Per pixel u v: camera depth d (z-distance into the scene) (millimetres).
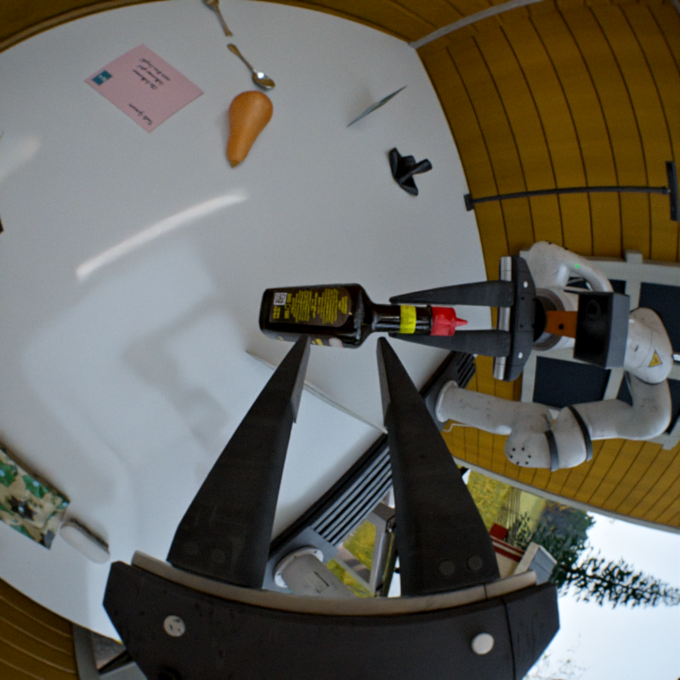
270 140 348
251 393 394
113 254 244
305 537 443
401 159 538
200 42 220
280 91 335
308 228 421
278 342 414
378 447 594
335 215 452
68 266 207
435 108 639
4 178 111
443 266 713
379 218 524
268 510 72
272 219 378
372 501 576
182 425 327
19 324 168
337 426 521
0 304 145
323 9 392
